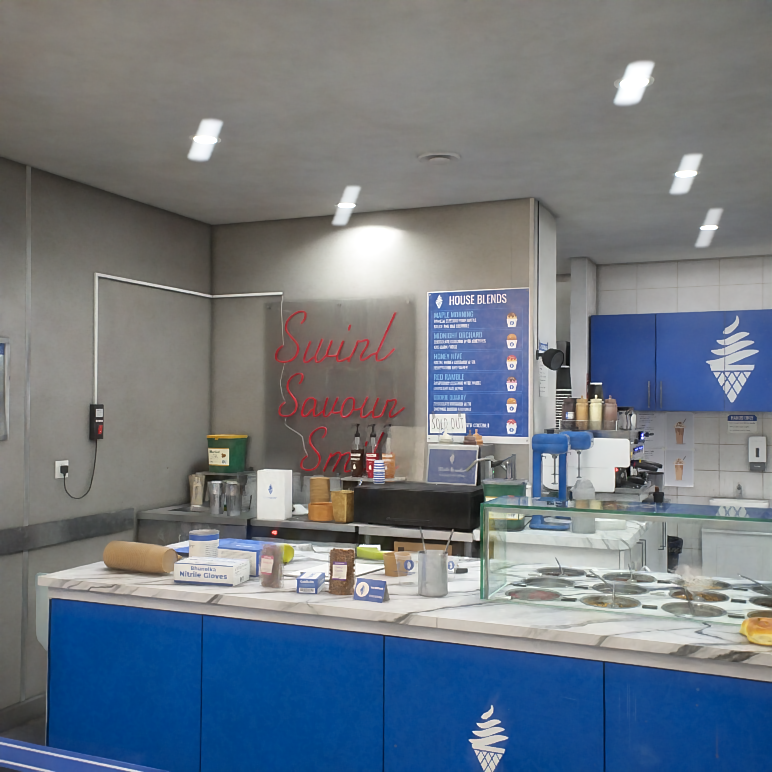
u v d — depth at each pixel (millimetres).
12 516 4147
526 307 4819
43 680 4328
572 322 6797
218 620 2793
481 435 4908
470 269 4952
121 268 4837
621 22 2609
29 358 4237
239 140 3789
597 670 2337
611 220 5418
